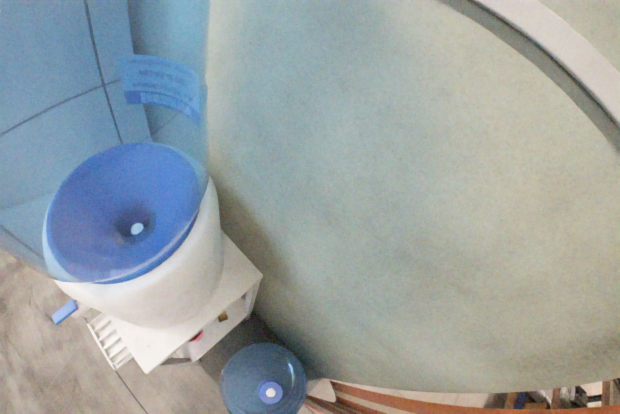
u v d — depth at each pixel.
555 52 0.070
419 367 0.342
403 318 0.300
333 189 0.260
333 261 0.339
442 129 0.149
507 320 0.183
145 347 0.356
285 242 0.409
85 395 0.596
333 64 0.176
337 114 0.203
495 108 0.116
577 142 0.088
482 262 0.178
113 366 0.431
